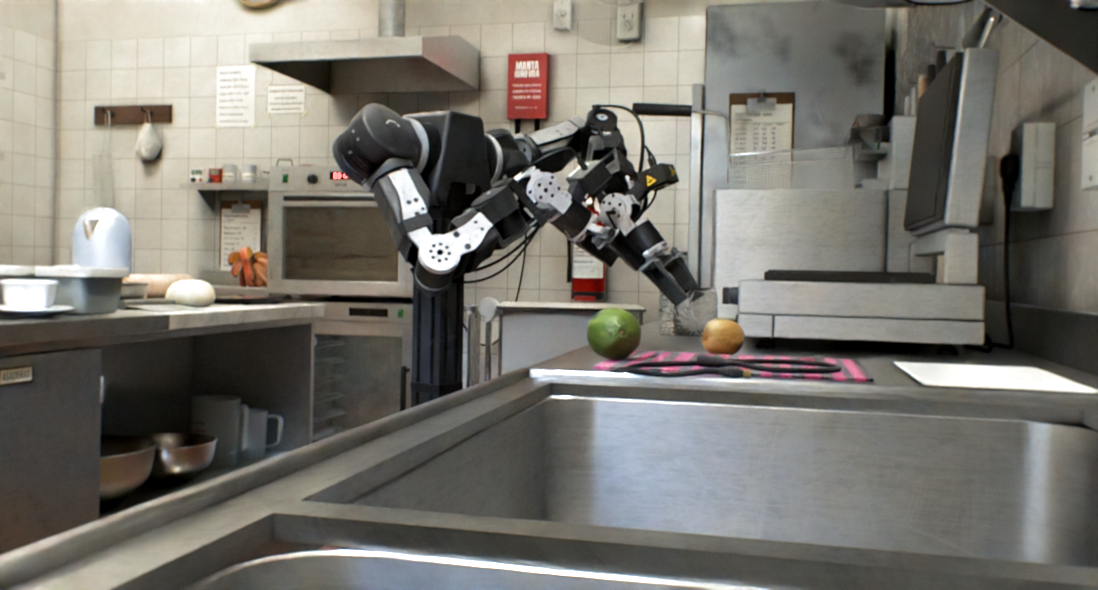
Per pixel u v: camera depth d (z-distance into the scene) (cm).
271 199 403.9
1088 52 118.4
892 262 177.7
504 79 447.1
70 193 503.7
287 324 257.6
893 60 349.2
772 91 349.2
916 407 85.8
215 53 482.5
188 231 487.4
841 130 343.7
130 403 253.6
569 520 91.5
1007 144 168.4
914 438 85.5
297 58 391.0
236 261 443.3
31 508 170.4
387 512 42.9
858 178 342.5
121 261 254.9
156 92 490.8
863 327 137.7
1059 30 119.2
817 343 156.4
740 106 350.3
